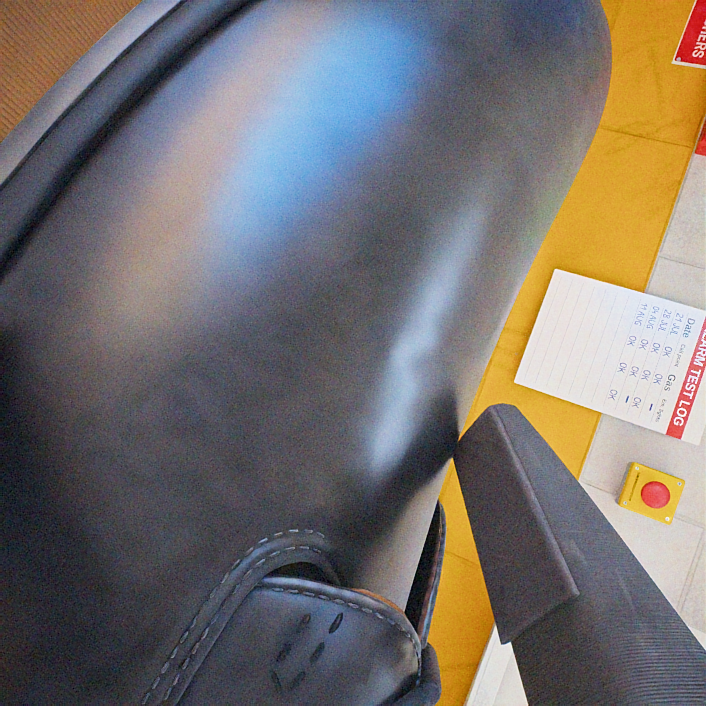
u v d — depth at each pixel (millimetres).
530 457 90
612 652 70
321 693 75
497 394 1049
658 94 1055
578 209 1061
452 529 1034
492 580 88
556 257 1059
